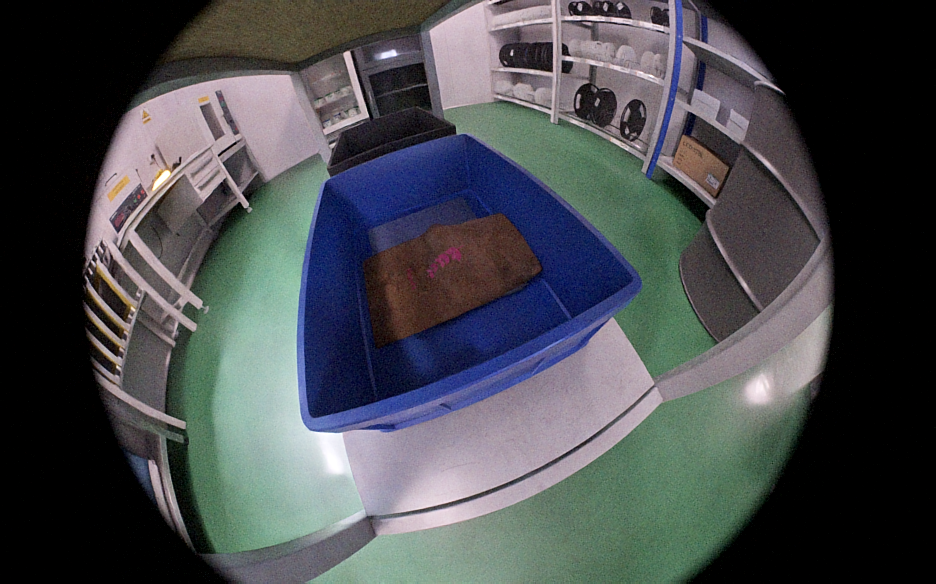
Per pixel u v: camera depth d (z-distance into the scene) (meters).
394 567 0.206
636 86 0.834
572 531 0.232
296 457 0.372
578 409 0.260
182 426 0.318
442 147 0.446
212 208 1.294
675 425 0.305
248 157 1.432
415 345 0.336
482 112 1.739
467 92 1.919
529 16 0.860
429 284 0.387
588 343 0.313
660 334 0.450
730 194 0.267
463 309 0.351
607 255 0.208
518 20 1.007
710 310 0.389
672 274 0.546
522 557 0.213
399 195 0.502
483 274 0.380
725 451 0.178
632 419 0.230
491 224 0.398
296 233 0.927
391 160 0.427
